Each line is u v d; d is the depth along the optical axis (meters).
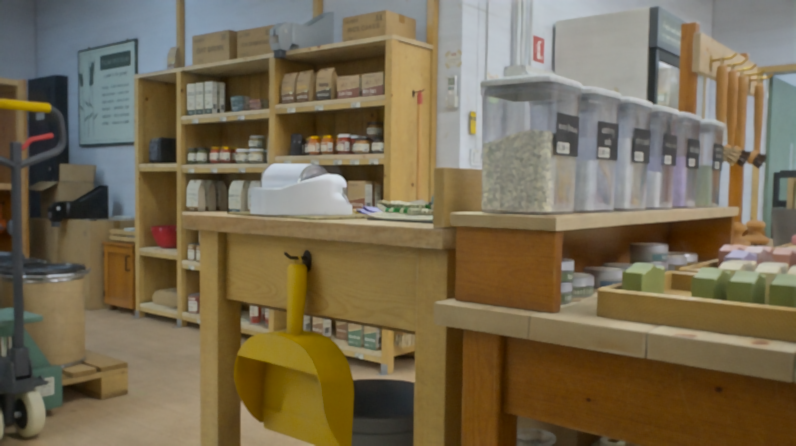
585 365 0.912
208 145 4.795
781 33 6.628
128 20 5.633
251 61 4.189
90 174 5.794
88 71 6.006
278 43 3.815
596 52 4.257
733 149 1.796
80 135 6.130
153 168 4.827
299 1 4.421
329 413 1.186
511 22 4.054
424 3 3.823
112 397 3.138
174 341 4.267
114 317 4.998
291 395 1.322
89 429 2.728
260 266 1.370
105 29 5.853
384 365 3.589
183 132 4.624
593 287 1.157
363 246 1.202
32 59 6.596
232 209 4.347
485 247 0.982
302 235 1.237
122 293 5.117
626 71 4.147
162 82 5.064
